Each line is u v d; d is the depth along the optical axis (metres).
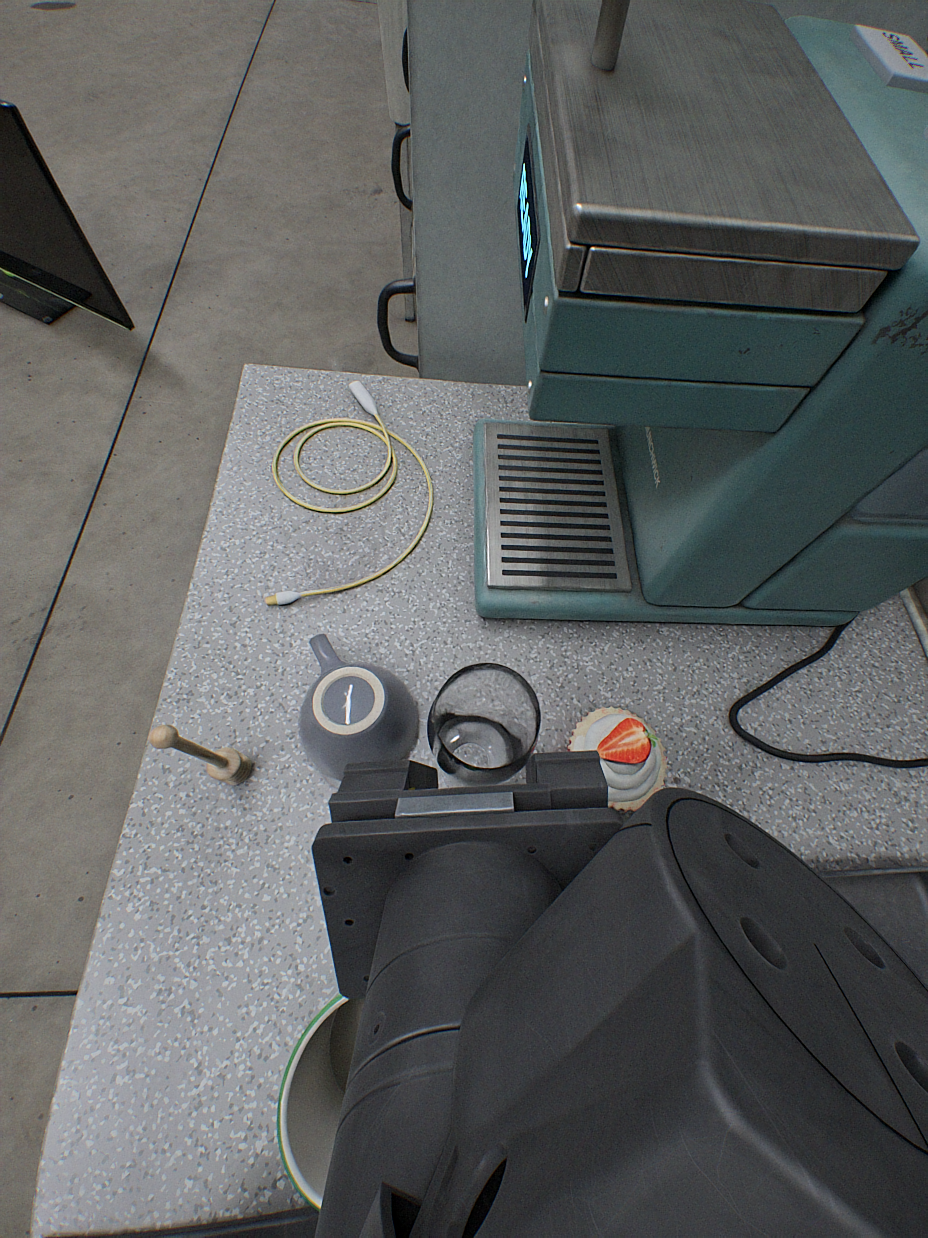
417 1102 0.108
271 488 0.467
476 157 0.408
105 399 1.632
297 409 0.509
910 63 0.229
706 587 0.379
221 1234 0.261
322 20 2.871
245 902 0.331
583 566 0.417
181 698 0.380
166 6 2.781
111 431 1.583
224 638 0.403
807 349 0.210
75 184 2.060
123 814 1.152
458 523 0.471
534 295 0.230
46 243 1.545
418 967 0.135
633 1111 0.053
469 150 0.404
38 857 1.104
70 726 1.218
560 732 0.397
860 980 0.078
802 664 0.437
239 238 2.025
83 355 1.698
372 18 2.942
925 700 0.441
